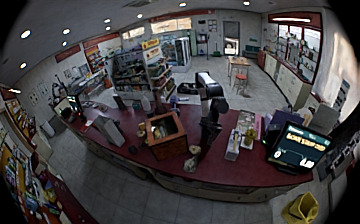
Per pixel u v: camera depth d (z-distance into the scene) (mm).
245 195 720
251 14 3914
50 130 2423
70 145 2163
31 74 1979
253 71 4081
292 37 1692
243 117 892
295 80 1837
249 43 5118
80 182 1398
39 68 2386
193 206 1143
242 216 874
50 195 545
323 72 887
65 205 585
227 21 4777
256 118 855
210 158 689
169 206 1176
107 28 4793
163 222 995
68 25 1560
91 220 750
